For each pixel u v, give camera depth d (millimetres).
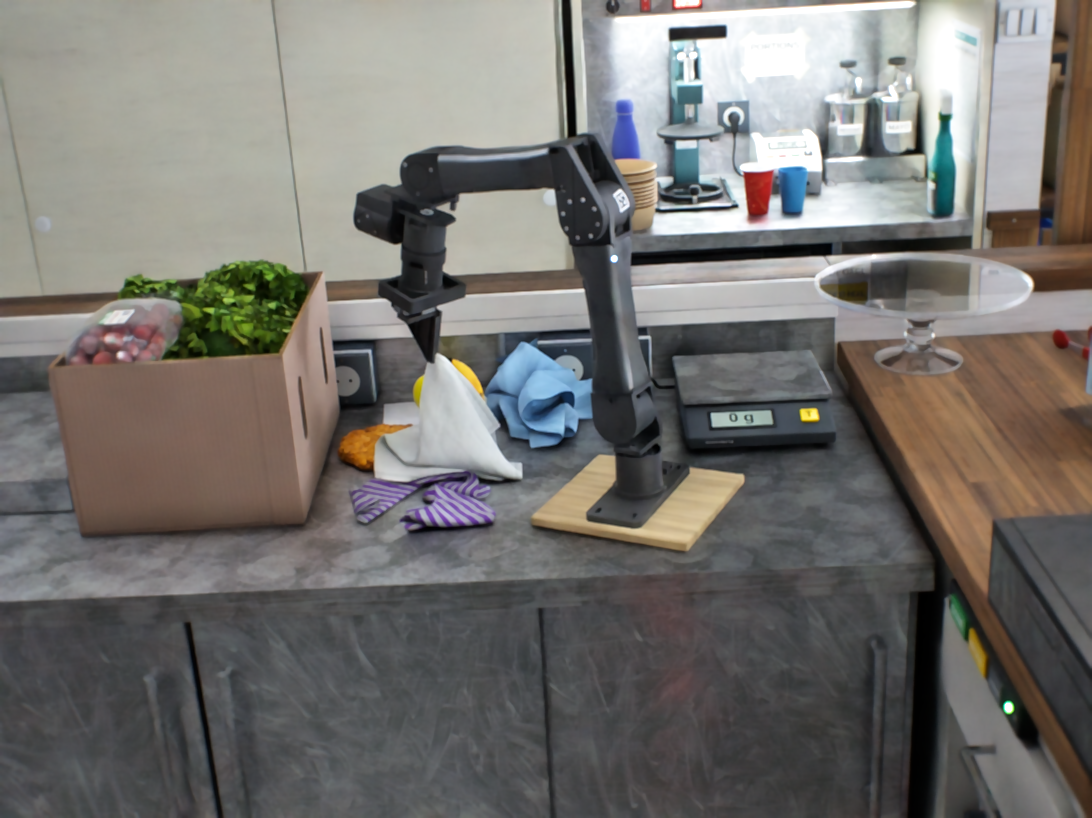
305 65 2989
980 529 1590
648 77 3560
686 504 1779
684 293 2178
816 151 3370
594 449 1995
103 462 1780
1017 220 3068
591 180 1710
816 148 3376
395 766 1772
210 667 1722
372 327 2206
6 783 1790
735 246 3115
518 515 1806
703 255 3269
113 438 1768
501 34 2960
